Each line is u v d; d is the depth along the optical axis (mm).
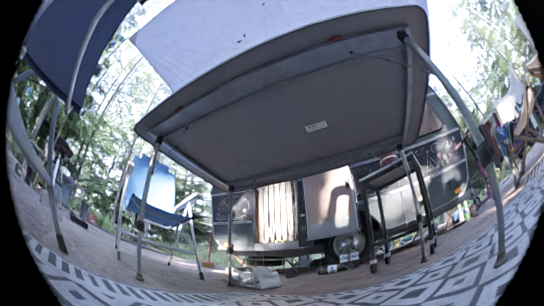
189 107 666
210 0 1549
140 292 247
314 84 615
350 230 1694
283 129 796
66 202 1732
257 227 2313
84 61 190
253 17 1812
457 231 752
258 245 2040
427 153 1738
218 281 935
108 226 3879
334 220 1808
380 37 451
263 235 2378
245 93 634
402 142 876
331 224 1799
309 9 1762
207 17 1677
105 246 705
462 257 223
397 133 843
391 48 472
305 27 446
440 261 343
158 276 584
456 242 467
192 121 719
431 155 1697
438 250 565
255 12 1769
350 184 1938
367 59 525
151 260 1189
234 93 631
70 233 336
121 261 530
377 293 344
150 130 733
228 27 1835
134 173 1384
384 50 480
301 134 826
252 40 2018
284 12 1850
